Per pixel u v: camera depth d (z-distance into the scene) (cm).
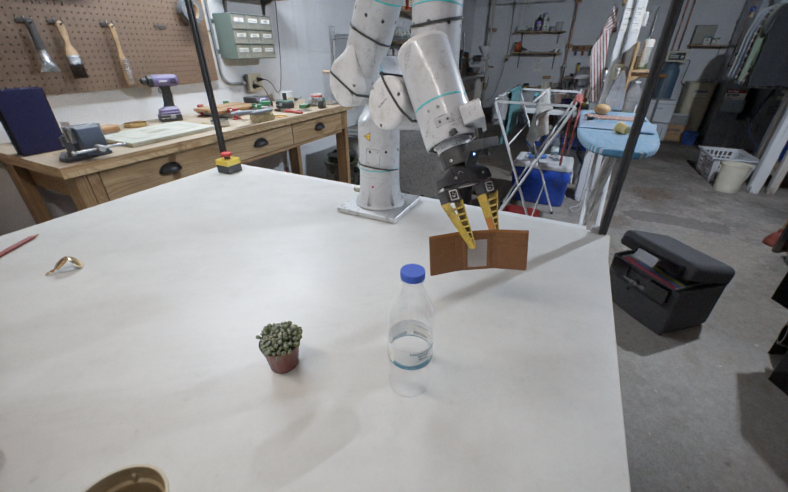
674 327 172.9
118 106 179.2
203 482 42.1
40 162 121.7
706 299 168.6
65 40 150.8
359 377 55.7
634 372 154.7
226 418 49.4
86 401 51.7
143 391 53.2
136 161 136.1
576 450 45.7
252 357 59.1
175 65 197.0
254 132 183.2
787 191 353.4
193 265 83.9
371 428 48.2
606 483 42.3
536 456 45.0
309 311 69.5
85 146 119.2
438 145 62.0
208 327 65.4
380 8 76.7
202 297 73.2
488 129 616.3
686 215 301.1
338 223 104.3
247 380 55.1
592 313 69.4
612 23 262.1
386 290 75.6
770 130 367.0
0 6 135.3
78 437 46.9
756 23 339.2
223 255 88.0
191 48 202.8
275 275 80.4
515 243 62.5
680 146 515.1
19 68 143.4
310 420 49.2
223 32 213.3
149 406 51.0
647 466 119.8
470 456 45.0
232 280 78.6
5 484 41.8
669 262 162.1
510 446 46.1
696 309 170.3
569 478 42.7
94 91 169.0
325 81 316.6
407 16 423.9
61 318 67.4
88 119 169.3
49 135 132.6
